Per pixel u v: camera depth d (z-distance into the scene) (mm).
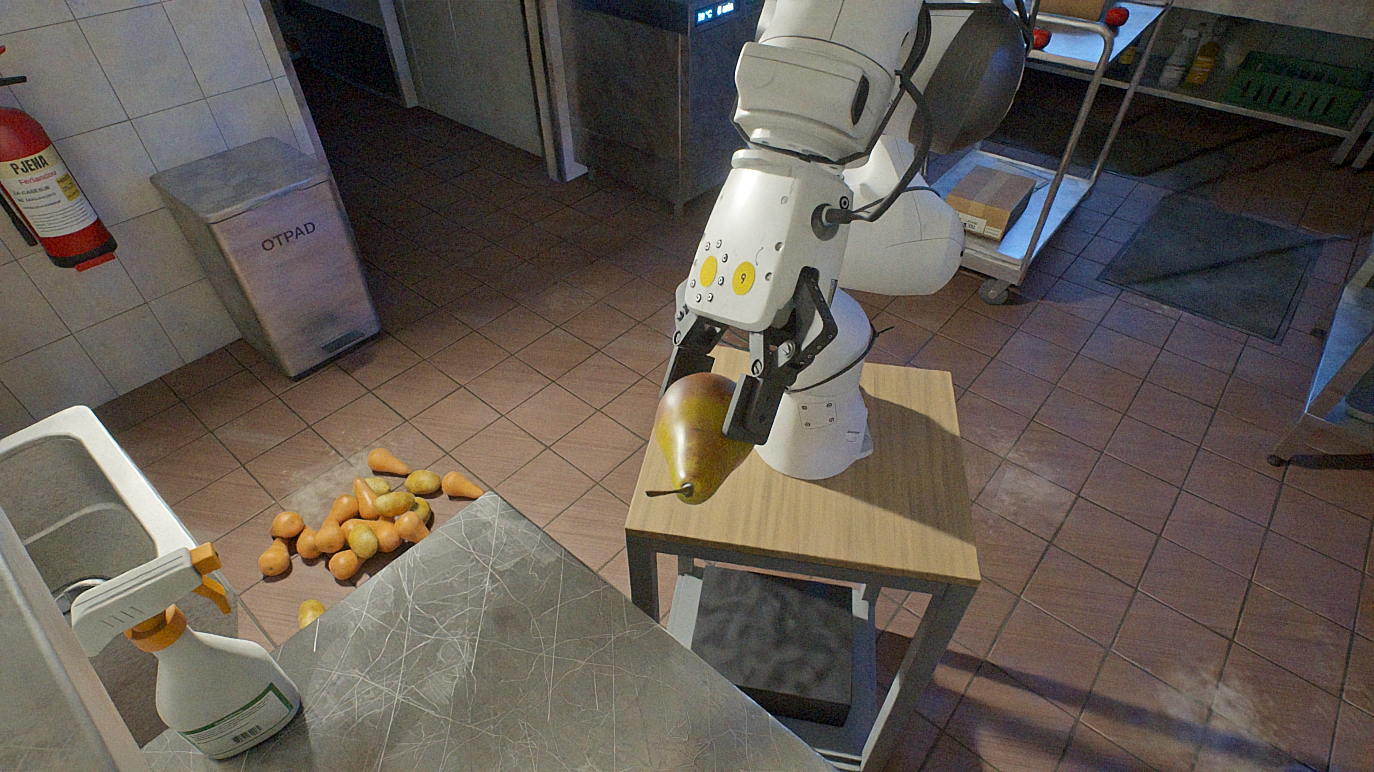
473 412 2176
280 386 2269
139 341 2210
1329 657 1585
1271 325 2454
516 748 617
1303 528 1841
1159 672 1562
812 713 1315
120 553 951
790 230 403
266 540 1835
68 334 2059
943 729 1478
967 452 2042
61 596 904
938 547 874
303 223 2050
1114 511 1884
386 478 1985
